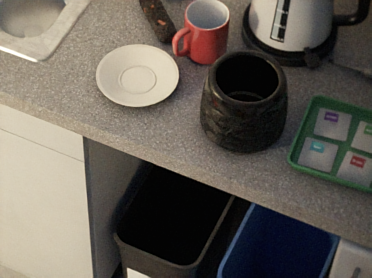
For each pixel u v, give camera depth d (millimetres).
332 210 1750
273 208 1795
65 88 1917
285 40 1902
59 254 2399
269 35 1911
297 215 1778
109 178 2236
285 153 1822
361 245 1783
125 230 2384
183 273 2285
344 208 1752
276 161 1812
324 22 1892
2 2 2209
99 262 2405
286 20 1867
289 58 1923
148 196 2459
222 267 2252
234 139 1783
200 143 1838
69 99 1902
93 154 2076
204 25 1970
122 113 1880
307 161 1800
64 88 1917
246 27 1976
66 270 2445
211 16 1948
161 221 2630
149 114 1878
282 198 1766
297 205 1758
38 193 2227
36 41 1985
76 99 1901
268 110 1738
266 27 1904
